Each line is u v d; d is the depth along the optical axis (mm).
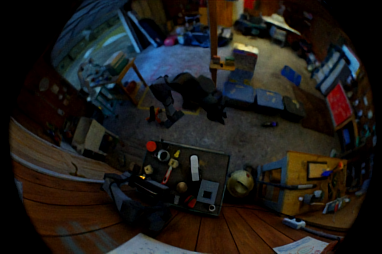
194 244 311
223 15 3287
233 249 278
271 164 1179
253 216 725
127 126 2225
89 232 151
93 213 261
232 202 1317
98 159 1628
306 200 555
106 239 171
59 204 143
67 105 1463
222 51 2818
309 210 538
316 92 1959
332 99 1466
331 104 1543
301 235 228
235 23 3624
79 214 193
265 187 1288
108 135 2061
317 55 1779
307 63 2465
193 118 2082
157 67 2846
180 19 4018
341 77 871
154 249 225
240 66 1935
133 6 1948
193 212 730
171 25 3897
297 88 2068
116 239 198
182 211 705
